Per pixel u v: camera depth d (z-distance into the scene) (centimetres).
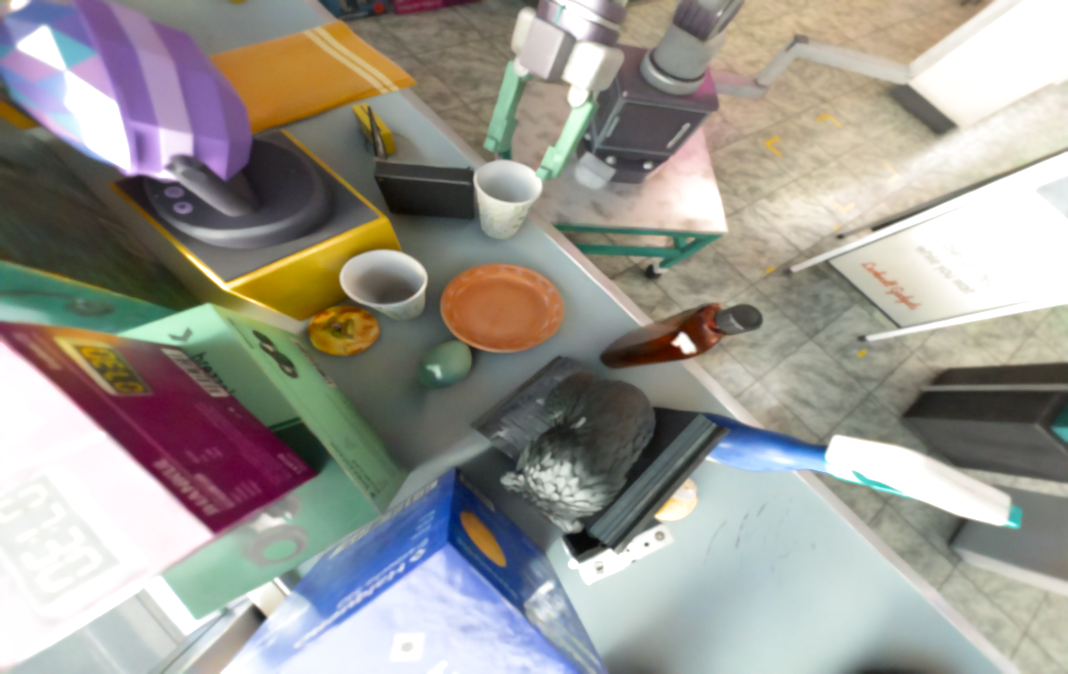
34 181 31.0
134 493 14.1
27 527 13.2
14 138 34.9
